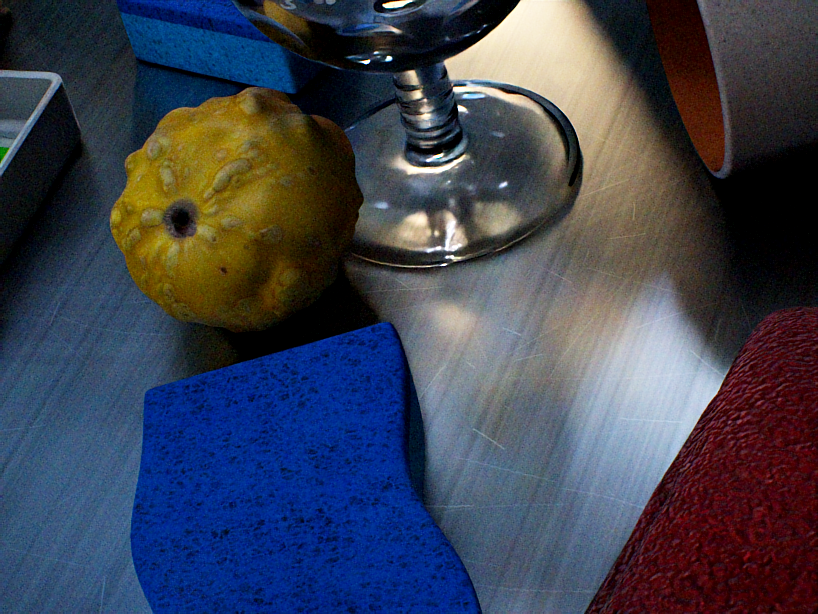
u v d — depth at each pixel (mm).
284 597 421
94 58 628
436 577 418
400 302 520
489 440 479
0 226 555
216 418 464
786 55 477
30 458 504
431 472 475
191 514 443
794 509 418
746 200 523
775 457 429
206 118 495
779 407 439
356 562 425
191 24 592
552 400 484
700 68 551
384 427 452
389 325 476
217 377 474
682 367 484
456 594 413
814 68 479
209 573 430
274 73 588
